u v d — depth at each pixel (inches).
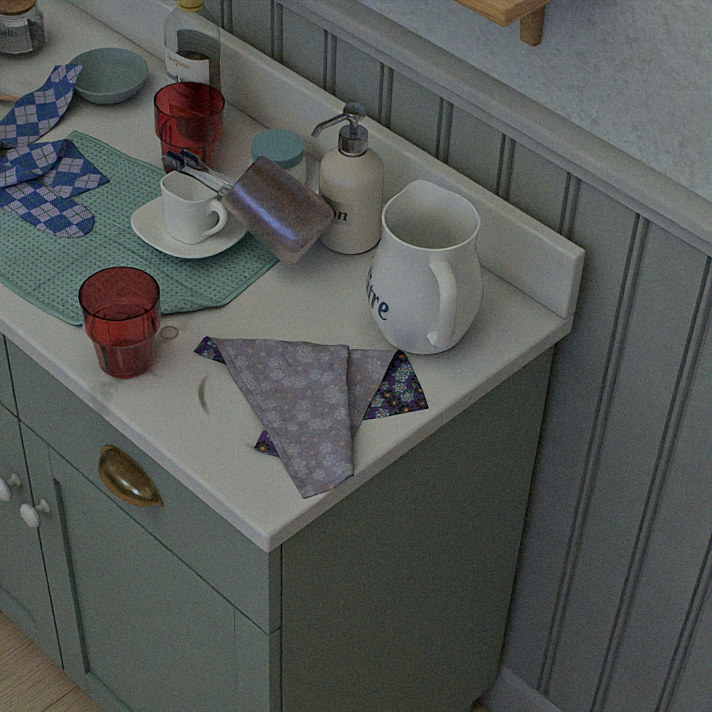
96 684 87.67
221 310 68.47
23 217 72.23
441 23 67.40
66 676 95.40
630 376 69.64
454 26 66.91
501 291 69.53
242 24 76.92
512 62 65.50
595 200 65.43
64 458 73.70
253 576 64.98
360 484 63.24
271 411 64.17
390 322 65.20
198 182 70.59
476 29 66.02
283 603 66.09
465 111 68.43
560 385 73.61
